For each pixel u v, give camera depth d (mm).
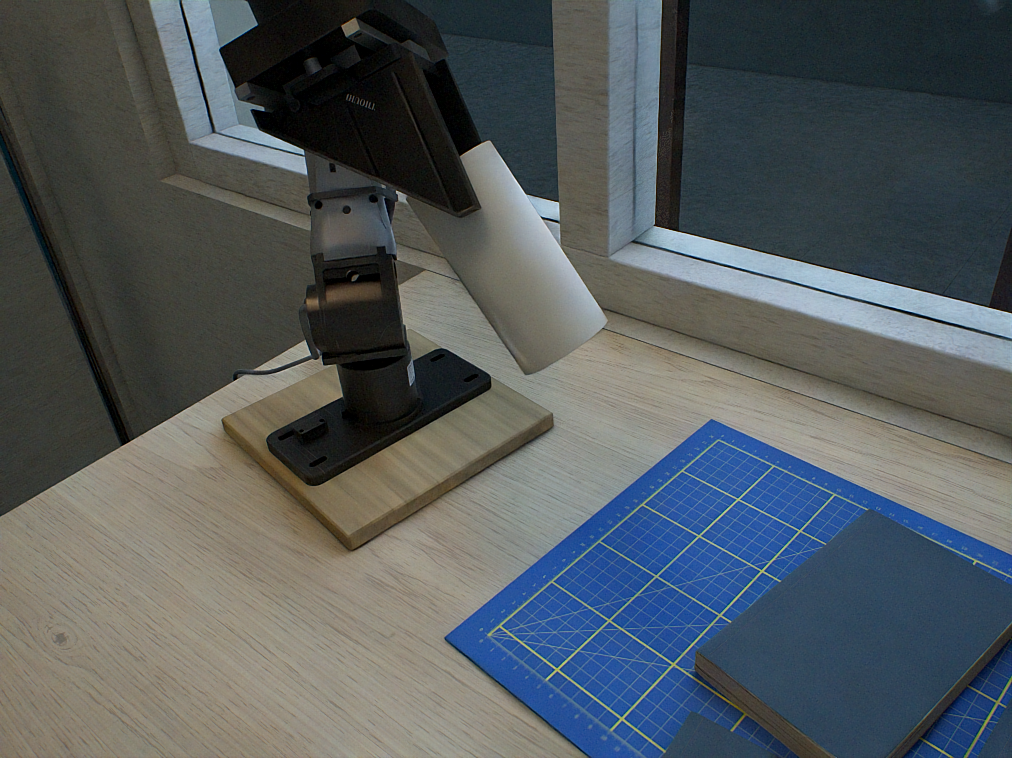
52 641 573
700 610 555
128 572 621
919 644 498
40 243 1217
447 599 580
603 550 604
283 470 680
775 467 664
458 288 944
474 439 696
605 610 560
